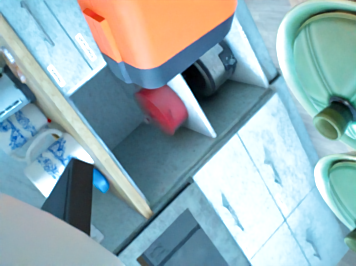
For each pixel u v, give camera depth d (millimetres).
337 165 331
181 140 2112
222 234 2045
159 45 187
